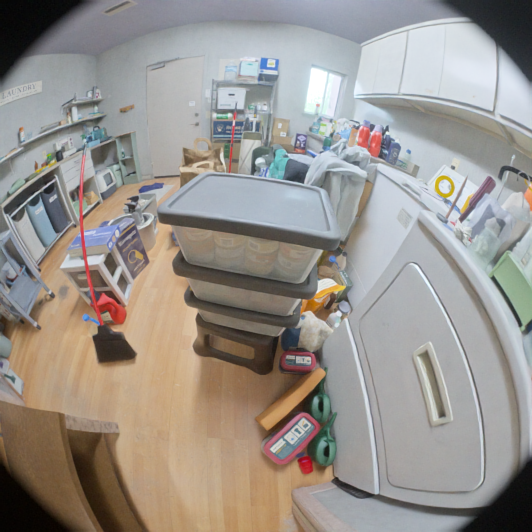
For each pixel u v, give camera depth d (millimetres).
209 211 387
